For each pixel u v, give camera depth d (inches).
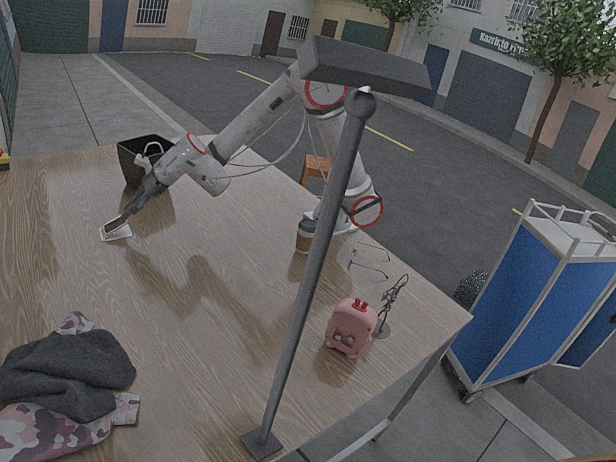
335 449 56.24
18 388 19.11
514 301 58.80
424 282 46.68
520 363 67.32
